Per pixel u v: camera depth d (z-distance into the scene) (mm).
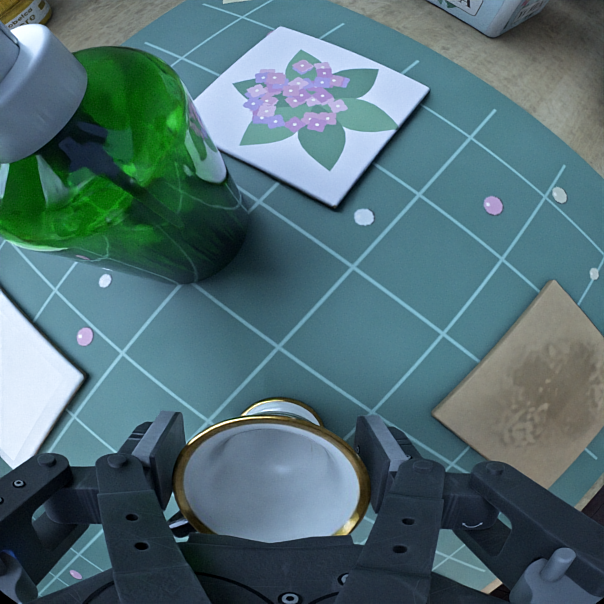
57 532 67
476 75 184
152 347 170
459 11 179
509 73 185
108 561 161
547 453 161
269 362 170
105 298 172
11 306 165
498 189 176
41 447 166
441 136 178
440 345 171
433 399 169
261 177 176
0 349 163
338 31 182
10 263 173
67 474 74
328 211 175
